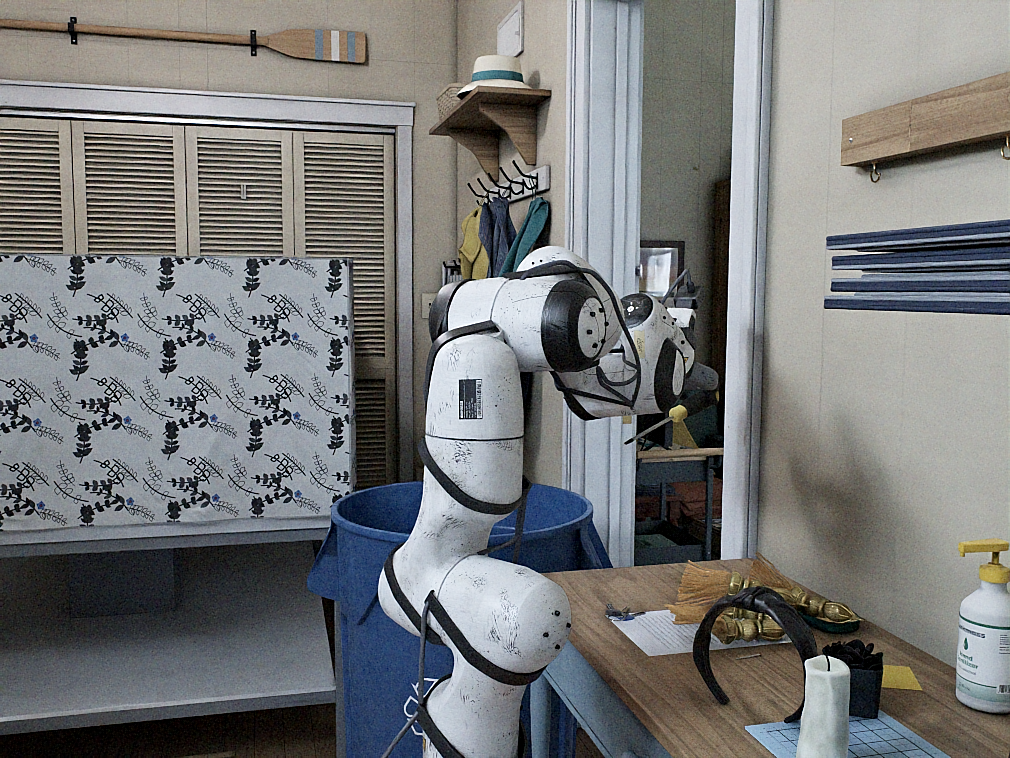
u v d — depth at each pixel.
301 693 2.549
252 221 4.263
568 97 2.730
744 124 1.784
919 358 1.353
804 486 1.646
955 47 1.272
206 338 2.382
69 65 3.969
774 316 1.730
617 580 1.629
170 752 2.669
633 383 1.422
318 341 2.452
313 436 2.469
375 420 4.488
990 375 1.222
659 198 4.692
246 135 4.203
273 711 2.932
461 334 1.059
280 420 2.452
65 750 2.677
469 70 4.122
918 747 1.030
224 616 3.109
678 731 1.071
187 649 2.823
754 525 1.800
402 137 4.329
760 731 1.066
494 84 2.993
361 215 4.367
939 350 1.313
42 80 3.948
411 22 4.307
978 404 1.244
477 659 1.007
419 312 4.442
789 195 1.674
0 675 2.626
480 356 1.022
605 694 1.295
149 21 4.031
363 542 2.073
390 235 4.405
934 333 1.322
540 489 2.510
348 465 2.497
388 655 2.083
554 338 1.050
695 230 4.757
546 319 1.051
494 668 1.004
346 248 4.369
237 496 2.444
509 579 1.014
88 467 2.352
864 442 1.480
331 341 2.458
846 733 0.962
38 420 2.307
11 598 3.277
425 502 1.056
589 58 2.648
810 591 1.575
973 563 1.258
